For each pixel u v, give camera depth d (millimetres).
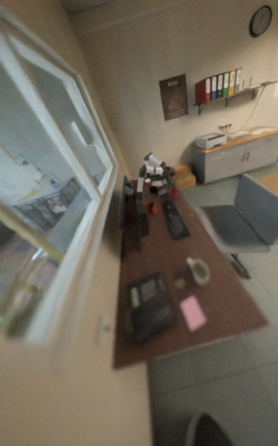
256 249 821
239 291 514
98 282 501
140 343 428
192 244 732
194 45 1537
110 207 870
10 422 192
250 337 747
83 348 351
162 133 2025
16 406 203
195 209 1256
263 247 817
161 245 776
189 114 1936
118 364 435
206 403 618
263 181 1861
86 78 1258
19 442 195
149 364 747
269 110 2082
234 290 520
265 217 807
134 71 1582
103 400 365
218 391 635
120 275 686
